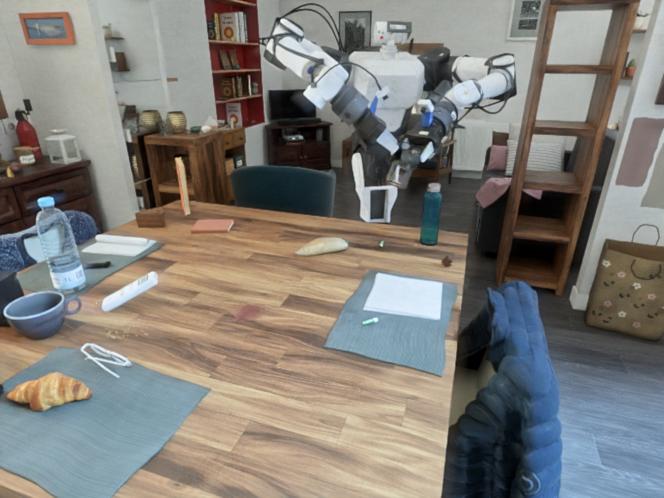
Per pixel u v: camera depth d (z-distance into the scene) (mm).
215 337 1022
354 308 1139
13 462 700
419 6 4775
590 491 1466
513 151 3671
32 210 2179
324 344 998
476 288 2763
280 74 5538
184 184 1766
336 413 804
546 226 2689
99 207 2635
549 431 787
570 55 4510
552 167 3545
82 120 2405
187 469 693
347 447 734
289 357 954
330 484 670
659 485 1487
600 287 2252
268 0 4991
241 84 4759
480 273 2957
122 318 1095
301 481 674
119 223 2635
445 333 1033
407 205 4328
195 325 1067
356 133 1792
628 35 2059
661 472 1534
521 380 822
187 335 1029
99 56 2208
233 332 1041
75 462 702
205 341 1007
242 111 5208
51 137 2301
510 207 2607
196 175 2538
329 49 1464
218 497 649
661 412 1796
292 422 784
